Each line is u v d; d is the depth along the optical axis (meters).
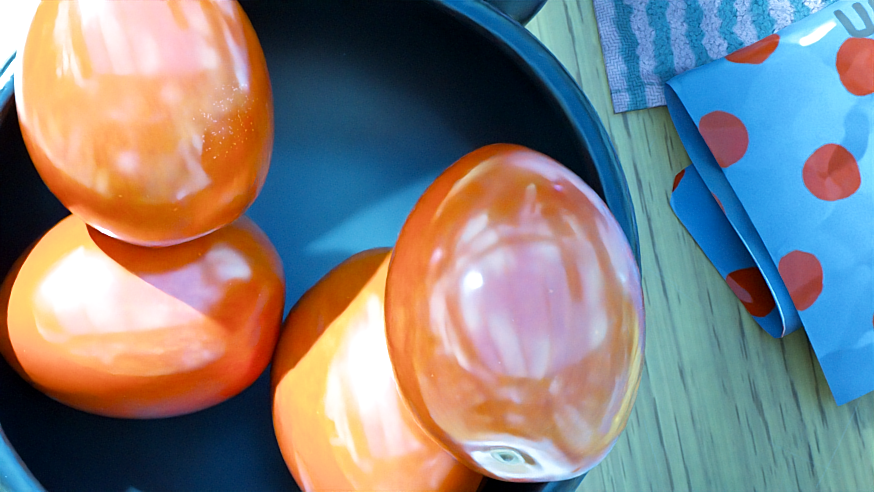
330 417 0.397
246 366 0.410
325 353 0.402
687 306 0.462
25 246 0.439
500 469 0.368
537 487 0.388
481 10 0.401
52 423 0.433
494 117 0.433
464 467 0.395
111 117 0.364
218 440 0.445
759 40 0.459
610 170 0.396
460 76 0.433
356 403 0.394
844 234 0.447
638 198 0.465
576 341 0.349
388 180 0.450
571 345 0.349
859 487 0.456
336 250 0.453
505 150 0.374
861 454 0.457
